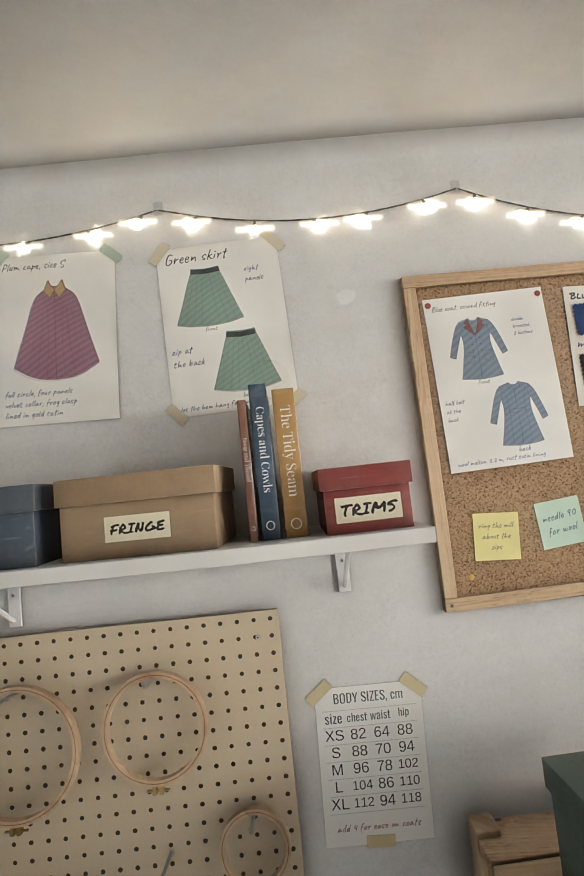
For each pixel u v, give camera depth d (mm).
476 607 748
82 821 700
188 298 808
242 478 780
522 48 698
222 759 712
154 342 801
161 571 568
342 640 755
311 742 739
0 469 776
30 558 595
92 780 706
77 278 810
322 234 825
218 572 764
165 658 726
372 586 765
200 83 702
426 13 629
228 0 586
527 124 852
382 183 836
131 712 717
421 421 778
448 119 828
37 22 587
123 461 780
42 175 830
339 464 784
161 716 717
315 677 749
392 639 756
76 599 757
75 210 824
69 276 810
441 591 761
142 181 831
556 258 826
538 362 794
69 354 795
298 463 634
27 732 712
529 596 750
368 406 795
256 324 804
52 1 564
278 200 831
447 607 747
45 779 706
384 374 801
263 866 697
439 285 803
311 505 777
